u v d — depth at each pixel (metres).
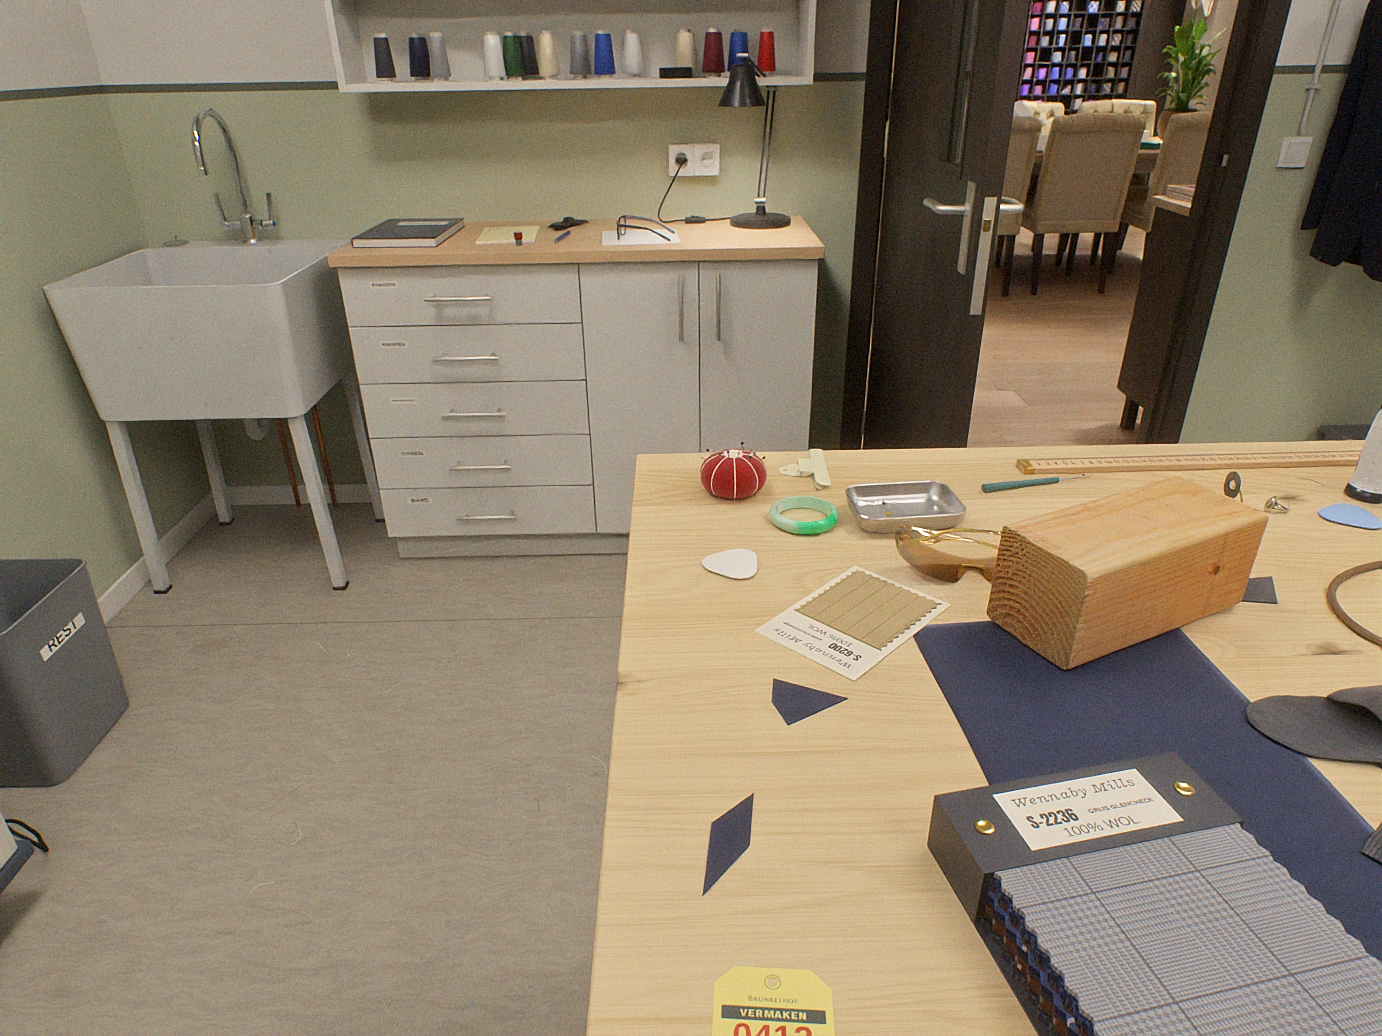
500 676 2.162
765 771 0.602
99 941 1.527
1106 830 0.500
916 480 1.004
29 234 2.145
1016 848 0.490
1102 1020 0.403
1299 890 0.464
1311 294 2.751
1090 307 5.123
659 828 0.559
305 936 1.530
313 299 2.320
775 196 2.595
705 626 0.755
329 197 2.578
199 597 2.499
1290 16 2.404
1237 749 0.613
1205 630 0.739
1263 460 1.018
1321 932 0.442
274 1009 1.413
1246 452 1.059
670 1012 0.452
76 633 1.889
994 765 0.602
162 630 2.357
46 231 2.203
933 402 2.024
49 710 1.808
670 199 2.594
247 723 2.022
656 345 2.332
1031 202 5.503
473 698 2.089
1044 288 5.539
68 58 2.296
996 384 3.978
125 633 2.347
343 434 2.913
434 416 2.413
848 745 0.623
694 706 0.663
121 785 1.855
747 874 0.527
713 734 0.635
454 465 2.480
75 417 2.295
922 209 2.121
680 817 0.567
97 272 2.304
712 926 0.496
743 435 2.452
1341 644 0.719
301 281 2.239
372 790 1.832
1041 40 6.898
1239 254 2.692
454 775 1.867
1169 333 2.852
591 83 2.274
